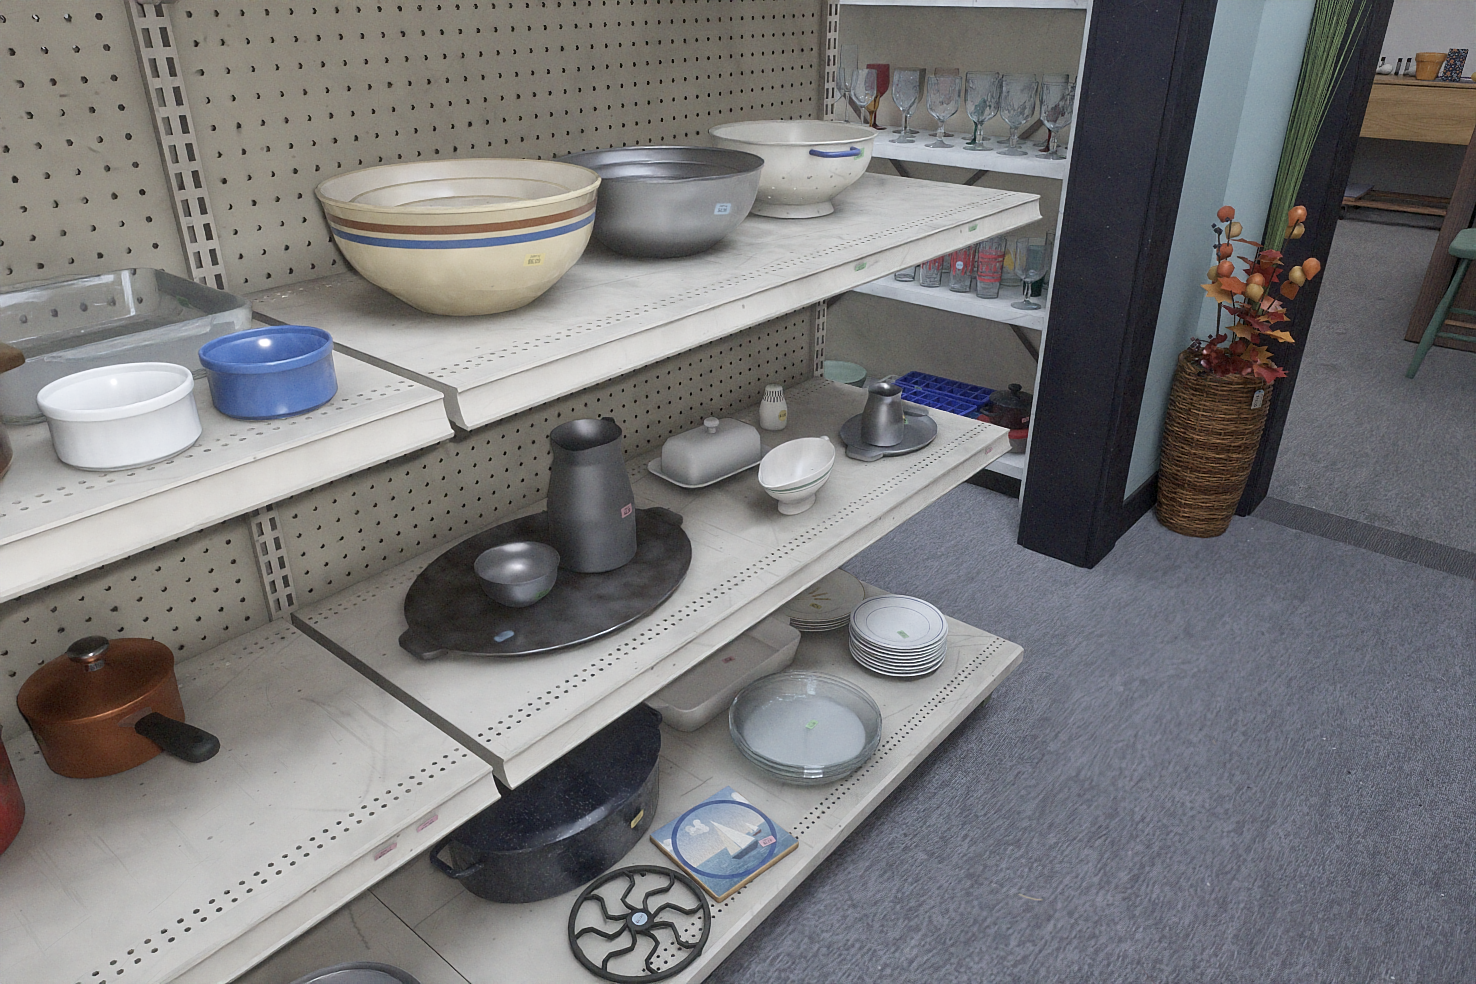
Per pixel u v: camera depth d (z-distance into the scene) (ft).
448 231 2.950
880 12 9.270
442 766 3.235
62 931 2.678
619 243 3.876
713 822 4.778
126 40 3.072
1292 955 4.806
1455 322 12.473
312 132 3.579
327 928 4.293
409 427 2.631
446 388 2.747
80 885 2.813
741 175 3.753
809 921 4.981
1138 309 7.011
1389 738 6.169
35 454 2.339
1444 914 5.014
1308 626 7.230
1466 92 17.292
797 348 6.210
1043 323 8.131
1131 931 4.927
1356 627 7.218
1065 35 8.304
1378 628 7.207
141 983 2.540
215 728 3.400
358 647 3.808
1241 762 5.983
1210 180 7.612
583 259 3.938
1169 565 7.978
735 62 5.091
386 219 2.945
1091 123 6.771
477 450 4.547
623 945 4.216
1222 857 5.339
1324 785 5.812
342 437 2.498
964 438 5.519
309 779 3.183
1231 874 5.238
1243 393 7.728
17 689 3.363
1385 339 12.908
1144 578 7.807
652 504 4.835
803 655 6.012
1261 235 7.918
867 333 10.548
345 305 3.392
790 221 4.541
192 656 3.797
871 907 5.056
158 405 2.243
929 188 5.238
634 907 4.332
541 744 3.390
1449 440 10.110
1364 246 17.318
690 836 4.700
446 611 4.002
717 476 5.029
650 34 4.621
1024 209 4.995
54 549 2.066
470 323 3.216
